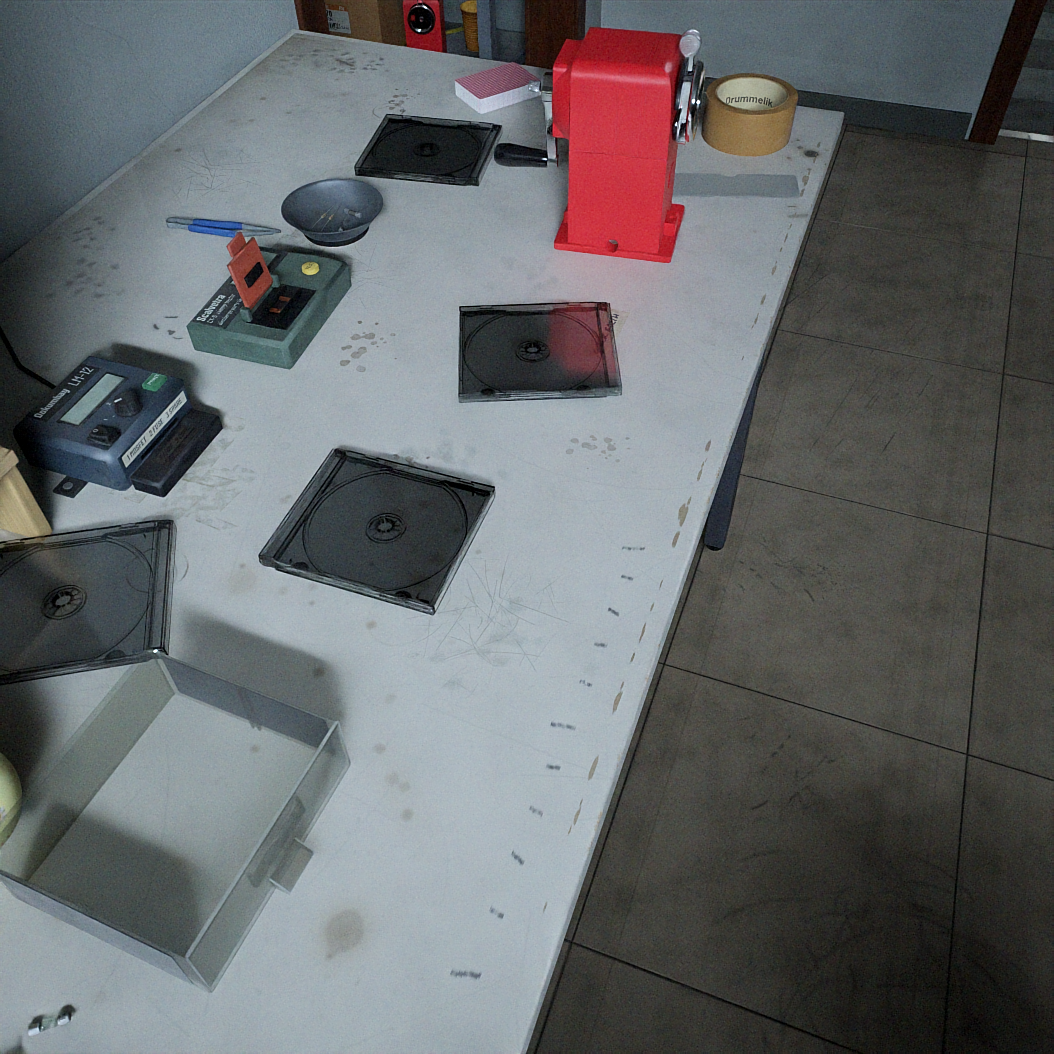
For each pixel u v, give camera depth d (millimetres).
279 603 726
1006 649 1586
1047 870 1352
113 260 1021
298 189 1055
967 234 2361
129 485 797
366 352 917
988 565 1700
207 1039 535
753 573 1696
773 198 1080
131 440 786
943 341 2099
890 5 2495
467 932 569
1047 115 2727
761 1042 1217
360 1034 535
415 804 621
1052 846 1374
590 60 889
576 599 724
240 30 1317
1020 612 1634
